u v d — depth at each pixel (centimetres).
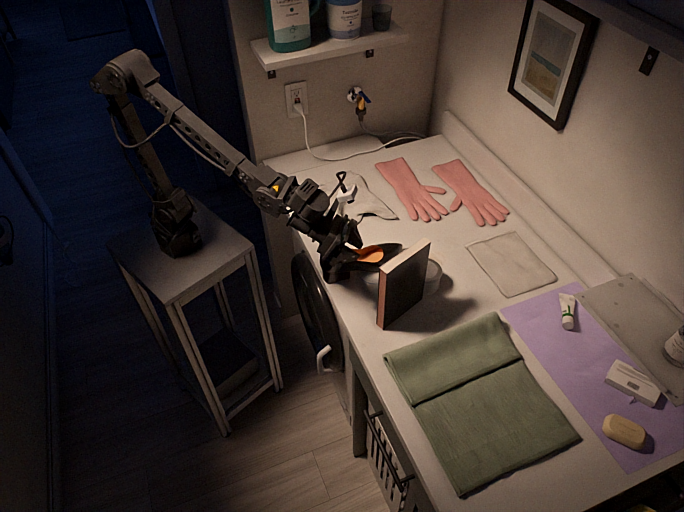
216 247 149.0
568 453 103.2
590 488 98.6
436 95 178.3
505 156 151.4
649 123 103.2
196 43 240.1
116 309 243.7
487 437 105.2
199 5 229.3
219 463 193.2
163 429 202.8
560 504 96.7
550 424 106.4
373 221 150.2
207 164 285.9
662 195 105.3
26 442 173.9
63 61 416.3
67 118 358.2
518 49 129.3
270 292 248.7
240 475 190.1
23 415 178.1
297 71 154.5
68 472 192.1
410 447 104.7
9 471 156.8
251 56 145.9
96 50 428.4
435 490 98.9
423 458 103.1
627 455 102.6
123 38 442.8
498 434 105.5
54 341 228.4
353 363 136.1
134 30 451.8
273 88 155.4
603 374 114.9
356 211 150.7
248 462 193.3
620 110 108.8
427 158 170.2
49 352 219.0
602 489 98.4
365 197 156.4
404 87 173.6
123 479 190.0
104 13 477.6
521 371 115.1
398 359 114.1
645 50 99.3
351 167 167.8
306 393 212.0
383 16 151.5
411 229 147.7
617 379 111.6
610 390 112.2
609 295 108.8
